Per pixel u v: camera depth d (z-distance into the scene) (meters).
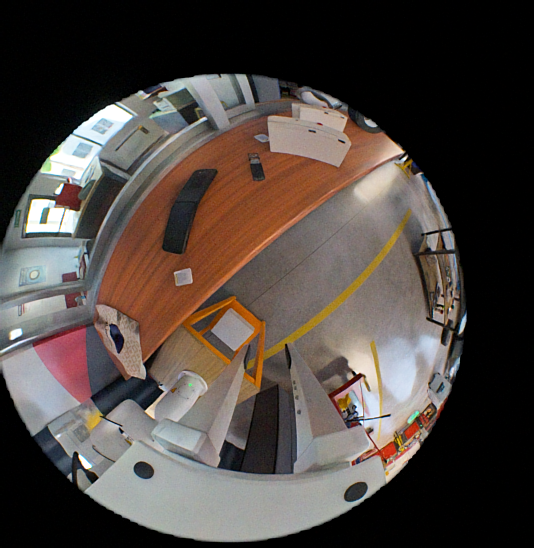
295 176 0.113
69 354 0.259
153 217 0.182
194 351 0.424
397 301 0.708
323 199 0.115
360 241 0.779
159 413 0.264
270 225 0.142
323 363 1.105
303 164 0.102
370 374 0.931
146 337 0.235
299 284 1.052
